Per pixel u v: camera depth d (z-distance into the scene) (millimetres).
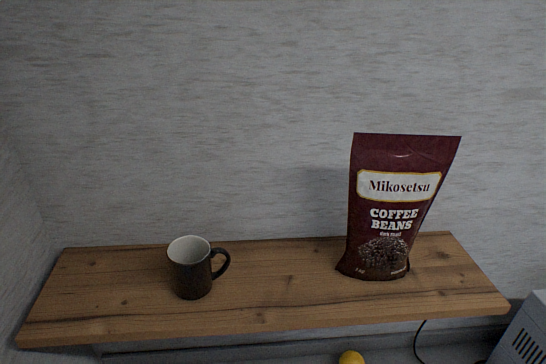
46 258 752
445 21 606
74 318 630
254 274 732
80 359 902
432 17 601
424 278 734
